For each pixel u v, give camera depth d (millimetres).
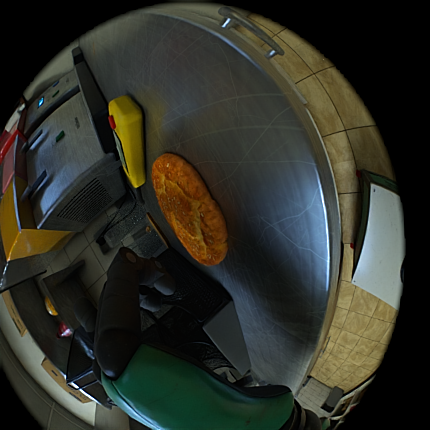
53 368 232
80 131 177
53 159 157
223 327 137
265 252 54
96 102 101
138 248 599
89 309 84
